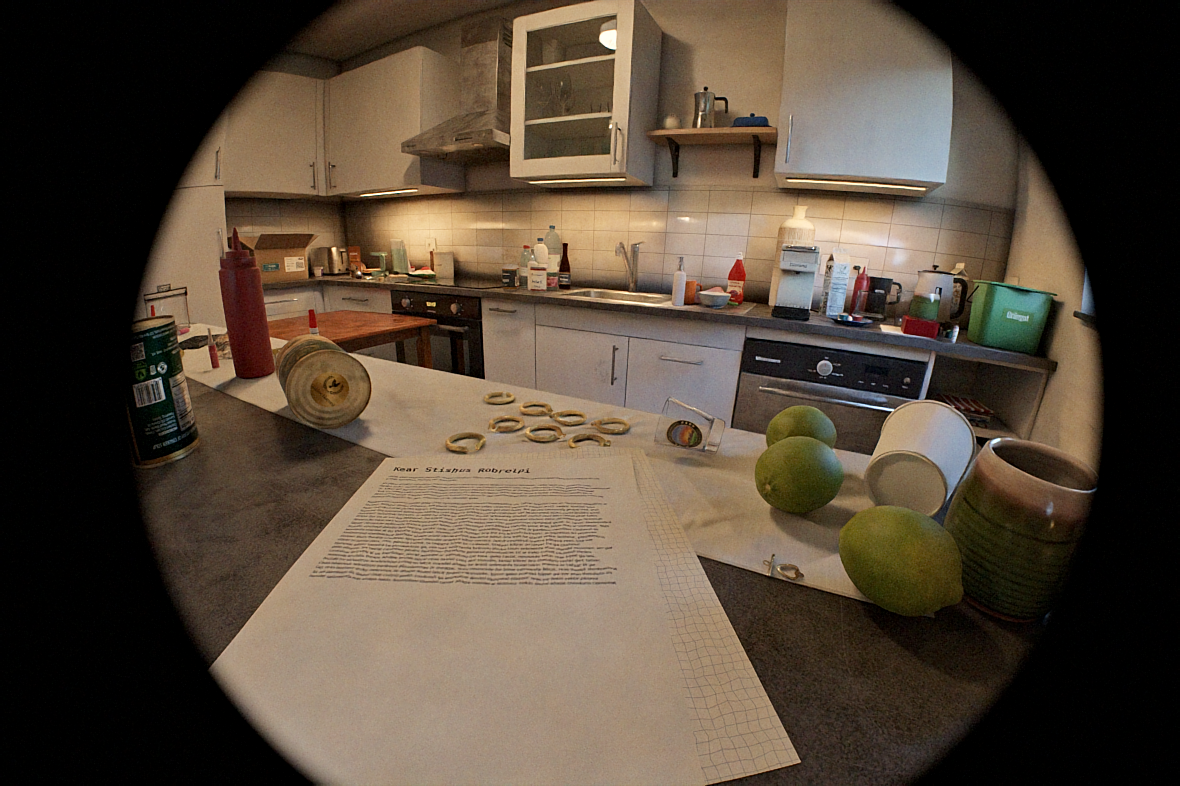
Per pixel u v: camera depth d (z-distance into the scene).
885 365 1.338
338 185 2.438
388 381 0.567
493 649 0.190
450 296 1.985
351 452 0.368
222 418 0.417
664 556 0.261
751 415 1.575
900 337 1.272
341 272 2.704
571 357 1.831
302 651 0.175
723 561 0.259
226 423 0.406
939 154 1.274
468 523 0.281
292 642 0.178
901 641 0.200
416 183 2.187
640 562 0.254
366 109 2.190
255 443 0.369
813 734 0.156
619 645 0.197
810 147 1.438
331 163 2.415
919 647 0.195
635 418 0.482
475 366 2.043
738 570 0.253
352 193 2.461
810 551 0.270
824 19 1.279
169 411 0.313
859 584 0.217
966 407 1.324
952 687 0.170
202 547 0.229
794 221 1.682
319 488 0.309
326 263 2.643
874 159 1.366
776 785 0.136
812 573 0.250
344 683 0.164
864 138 1.358
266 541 0.245
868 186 1.553
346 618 0.197
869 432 1.420
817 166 1.448
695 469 0.373
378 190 2.368
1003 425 1.351
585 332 1.768
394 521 0.277
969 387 1.705
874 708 0.165
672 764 0.144
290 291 2.233
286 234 2.102
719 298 1.617
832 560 0.262
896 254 1.697
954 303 1.552
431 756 0.140
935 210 1.586
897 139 1.316
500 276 2.540
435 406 0.487
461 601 0.217
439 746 0.144
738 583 0.242
